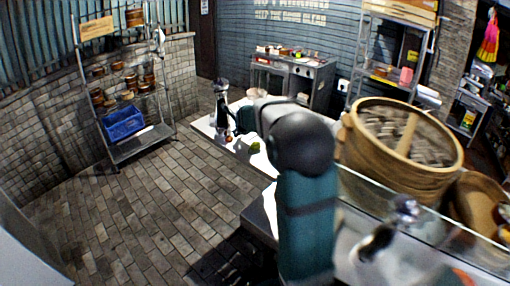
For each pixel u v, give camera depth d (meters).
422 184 0.408
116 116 1.881
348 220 0.530
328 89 2.180
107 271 0.917
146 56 1.780
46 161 1.281
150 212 1.423
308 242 0.257
